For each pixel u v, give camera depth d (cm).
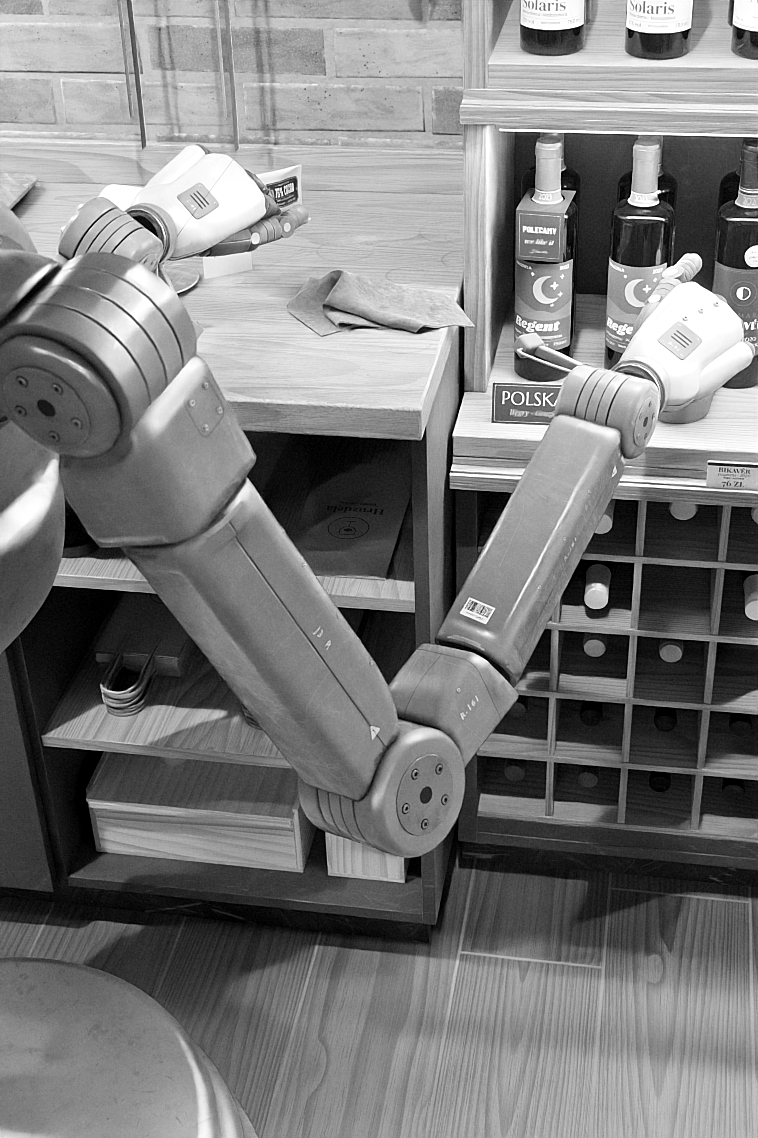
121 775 223.5
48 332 105.8
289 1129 199.8
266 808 216.8
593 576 206.5
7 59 220.5
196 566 116.0
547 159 187.9
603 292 223.3
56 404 108.0
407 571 192.1
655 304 167.4
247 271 199.1
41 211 218.9
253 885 220.5
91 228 158.7
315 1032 212.4
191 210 169.9
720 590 199.6
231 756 205.7
